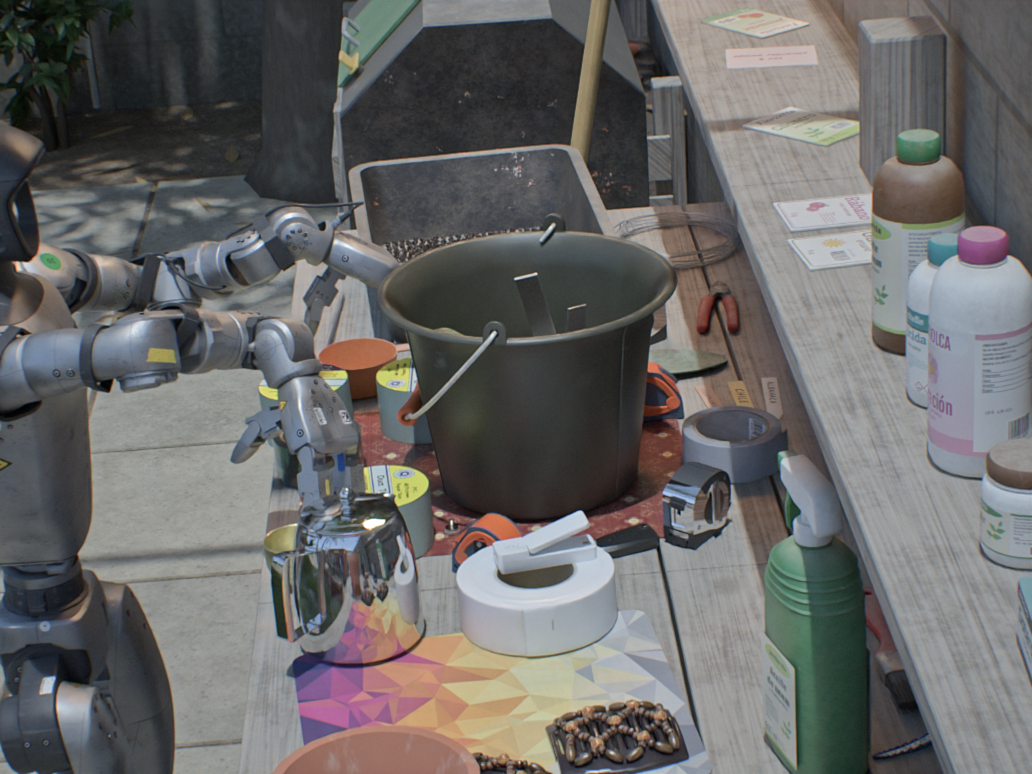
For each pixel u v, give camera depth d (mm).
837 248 2069
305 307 3148
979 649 1443
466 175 3314
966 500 1624
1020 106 1979
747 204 2196
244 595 4197
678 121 4799
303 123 6046
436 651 2291
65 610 2610
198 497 4570
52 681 2562
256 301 5498
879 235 1826
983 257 1598
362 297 3167
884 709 2148
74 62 6514
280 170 6163
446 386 2420
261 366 2383
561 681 2225
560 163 3315
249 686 2260
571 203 3257
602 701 2187
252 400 4978
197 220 6039
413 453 2705
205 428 4864
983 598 1499
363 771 1911
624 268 2612
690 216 3323
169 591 4229
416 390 2611
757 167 2290
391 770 1911
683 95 4985
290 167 6140
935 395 1645
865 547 1588
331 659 2272
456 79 3801
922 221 1800
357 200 3166
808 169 2275
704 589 2374
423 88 3805
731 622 2310
